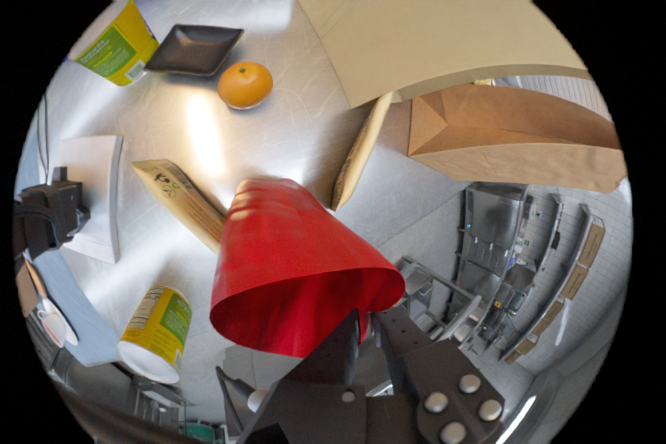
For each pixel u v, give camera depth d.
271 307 0.084
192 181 0.146
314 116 0.171
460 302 2.300
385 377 0.746
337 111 0.177
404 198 0.255
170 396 0.954
